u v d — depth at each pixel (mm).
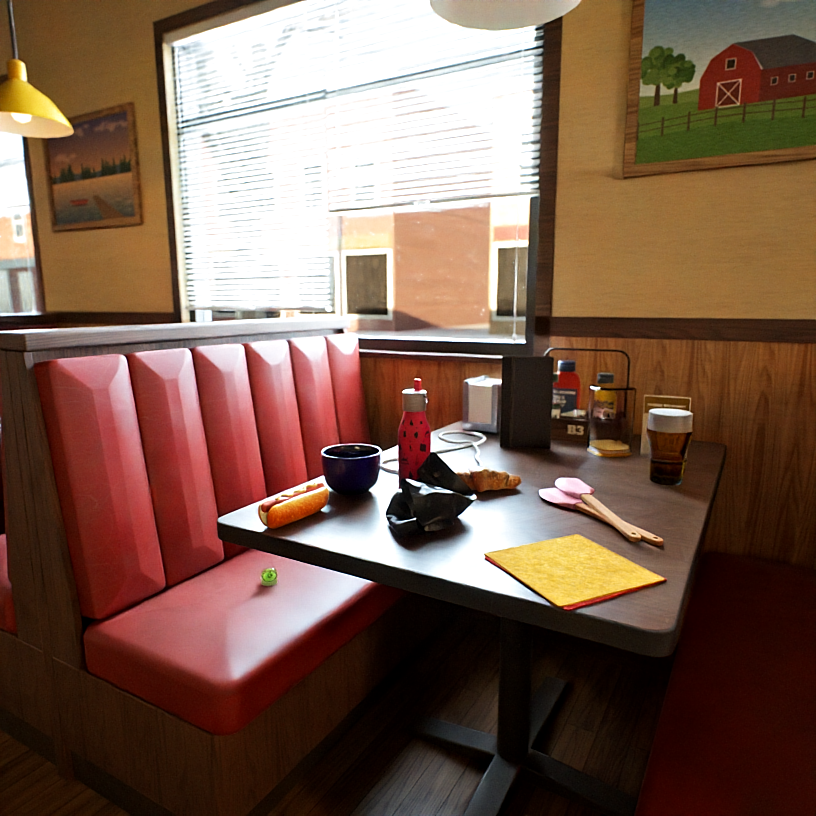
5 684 1544
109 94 2695
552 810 1372
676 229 1646
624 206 1703
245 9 2251
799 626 1269
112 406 1347
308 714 1395
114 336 1418
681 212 1634
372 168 2095
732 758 911
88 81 2752
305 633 1298
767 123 1497
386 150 2067
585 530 1025
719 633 1261
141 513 1398
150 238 2708
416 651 1934
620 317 1748
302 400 1908
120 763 1321
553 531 1021
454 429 1821
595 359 1809
